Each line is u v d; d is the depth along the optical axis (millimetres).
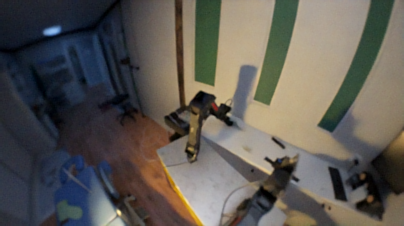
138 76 1947
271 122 904
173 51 1159
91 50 3586
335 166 647
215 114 721
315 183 568
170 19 960
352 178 500
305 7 394
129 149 1735
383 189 308
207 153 763
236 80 920
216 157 740
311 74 564
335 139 604
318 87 568
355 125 473
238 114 1074
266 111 888
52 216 619
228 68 907
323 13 352
